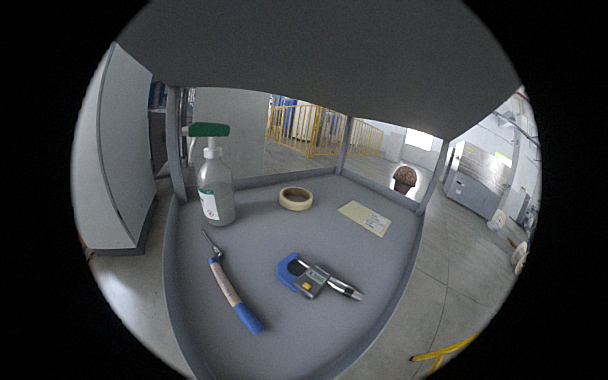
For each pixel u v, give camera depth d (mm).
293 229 280
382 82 129
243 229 249
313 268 177
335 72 141
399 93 141
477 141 2888
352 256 224
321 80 183
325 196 442
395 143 4607
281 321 101
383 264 202
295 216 323
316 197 427
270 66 141
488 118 1837
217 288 120
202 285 113
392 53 64
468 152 1396
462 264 429
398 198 463
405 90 123
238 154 979
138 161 406
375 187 542
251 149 1036
